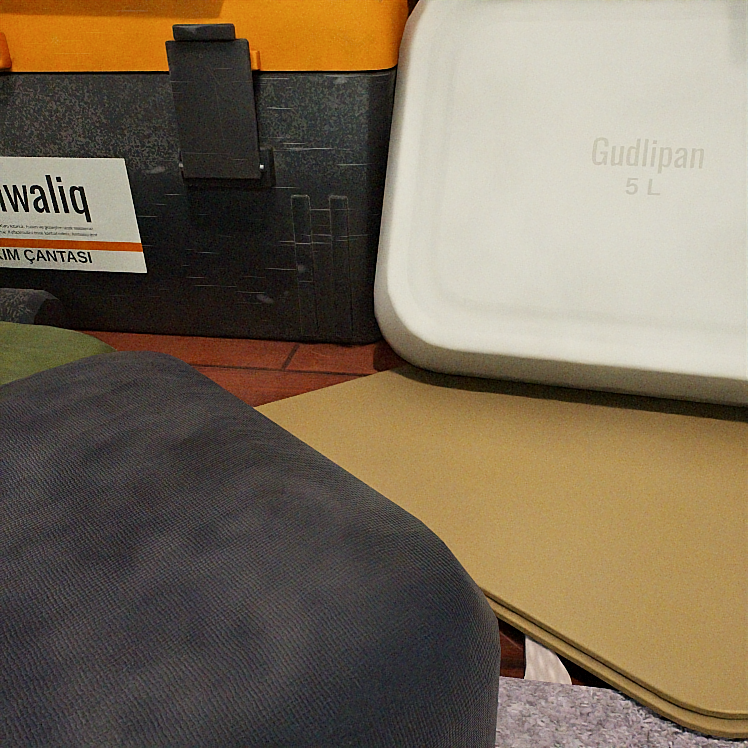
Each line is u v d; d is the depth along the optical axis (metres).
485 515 0.290
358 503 0.138
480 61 0.361
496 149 0.358
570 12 0.353
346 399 0.377
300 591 0.116
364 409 0.368
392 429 0.350
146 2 0.373
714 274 0.333
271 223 0.422
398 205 0.370
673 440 0.338
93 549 0.126
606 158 0.344
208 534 0.129
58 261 0.456
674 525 0.283
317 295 0.441
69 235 0.446
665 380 0.345
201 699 0.099
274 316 0.454
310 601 0.114
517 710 0.221
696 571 0.260
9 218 0.446
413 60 0.368
